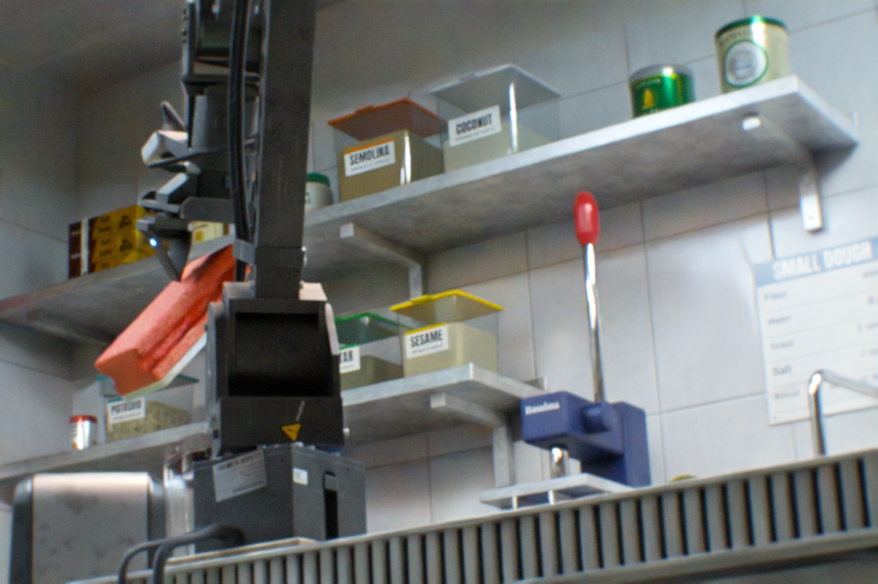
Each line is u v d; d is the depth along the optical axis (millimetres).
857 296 3198
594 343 3115
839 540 917
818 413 2394
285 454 1210
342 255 3728
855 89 3295
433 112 3830
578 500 1008
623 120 3562
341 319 3536
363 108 3591
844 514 922
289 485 1202
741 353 3308
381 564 1075
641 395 3404
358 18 4014
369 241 3584
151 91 4327
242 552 1191
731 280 3352
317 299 1291
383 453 3706
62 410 4199
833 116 3164
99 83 4409
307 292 1304
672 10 3554
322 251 3700
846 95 3303
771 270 3305
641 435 3245
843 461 926
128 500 1693
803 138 3224
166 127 1775
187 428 3642
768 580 977
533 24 3743
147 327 1588
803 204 3274
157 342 1589
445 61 3850
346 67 4001
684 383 3359
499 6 3803
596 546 999
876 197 3225
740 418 3280
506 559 1027
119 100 4382
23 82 4326
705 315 3366
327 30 4057
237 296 1285
